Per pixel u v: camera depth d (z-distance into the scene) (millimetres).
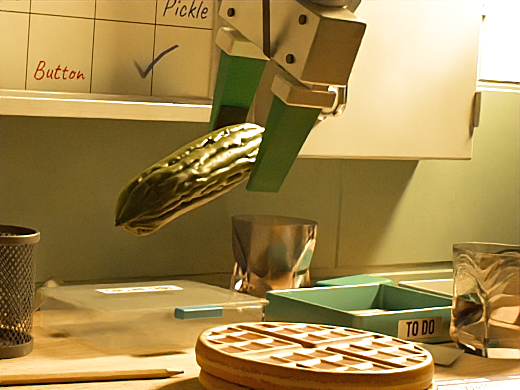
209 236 1375
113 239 1304
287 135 790
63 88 1240
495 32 1619
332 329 1038
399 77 1412
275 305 1223
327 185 1469
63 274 1272
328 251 1478
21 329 1157
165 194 730
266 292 1236
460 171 1600
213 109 851
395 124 1414
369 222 1513
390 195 1530
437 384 1029
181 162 753
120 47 1274
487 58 1614
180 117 1243
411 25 1418
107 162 1293
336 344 997
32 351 1070
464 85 1475
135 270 1323
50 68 1230
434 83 1445
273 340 987
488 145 1627
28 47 1214
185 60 1322
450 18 1453
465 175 1606
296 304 1200
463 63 1471
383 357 950
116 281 1313
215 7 1335
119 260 1310
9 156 1228
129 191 728
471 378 1058
